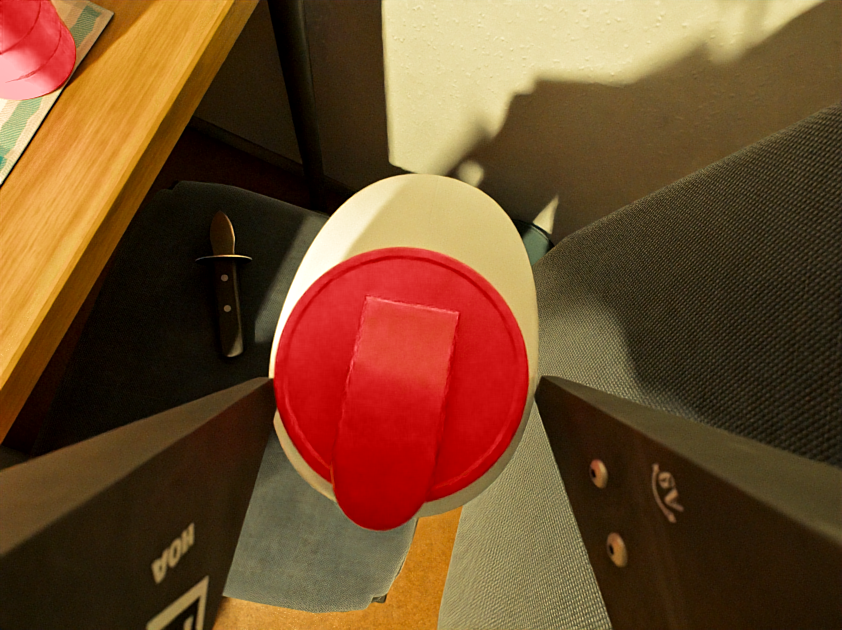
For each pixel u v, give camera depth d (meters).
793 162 0.154
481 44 0.454
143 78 0.224
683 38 0.368
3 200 0.203
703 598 0.058
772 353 0.138
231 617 0.831
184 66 0.229
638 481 0.074
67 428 0.401
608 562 0.084
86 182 0.211
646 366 0.190
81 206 0.209
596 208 0.661
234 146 0.967
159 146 0.231
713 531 0.056
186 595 0.072
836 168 0.138
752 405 0.140
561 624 0.191
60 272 0.203
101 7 0.224
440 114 0.591
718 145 0.460
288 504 0.424
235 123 0.868
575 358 0.243
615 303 0.224
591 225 0.280
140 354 0.421
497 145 0.607
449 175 0.737
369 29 0.494
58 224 0.206
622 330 0.212
